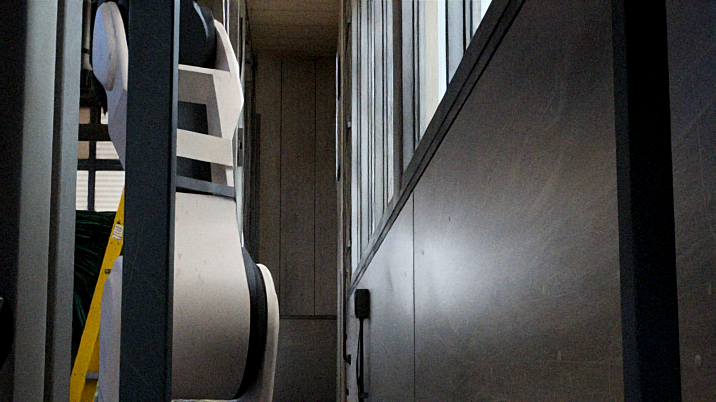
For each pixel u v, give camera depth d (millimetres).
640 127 869
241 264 1130
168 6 851
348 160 8826
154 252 825
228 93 1249
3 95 1752
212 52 1330
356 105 8612
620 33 893
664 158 867
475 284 2660
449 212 3114
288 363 11174
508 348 2246
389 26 6167
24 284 1726
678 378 845
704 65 1180
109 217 8197
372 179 7297
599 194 1583
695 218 1204
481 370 2567
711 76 1160
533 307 2015
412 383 4052
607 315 1539
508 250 2253
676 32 1268
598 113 1591
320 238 11367
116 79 1228
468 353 2760
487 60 2504
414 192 4026
